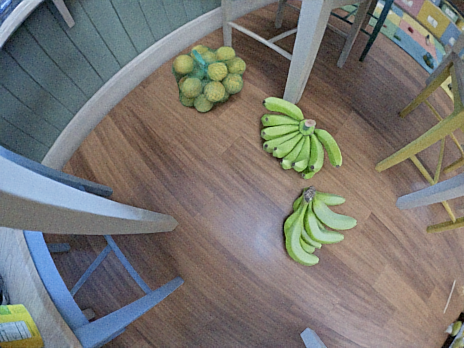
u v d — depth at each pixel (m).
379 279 0.450
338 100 0.672
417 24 1.053
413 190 0.536
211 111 0.675
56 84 0.424
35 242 0.158
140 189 0.596
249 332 0.434
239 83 0.585
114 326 0.170
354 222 0.423
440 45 0.956
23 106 0.335
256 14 0.898
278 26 0.821
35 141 0.454
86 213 0.184
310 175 0.534
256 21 0.868
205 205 0.571
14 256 0.106
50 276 0.144
